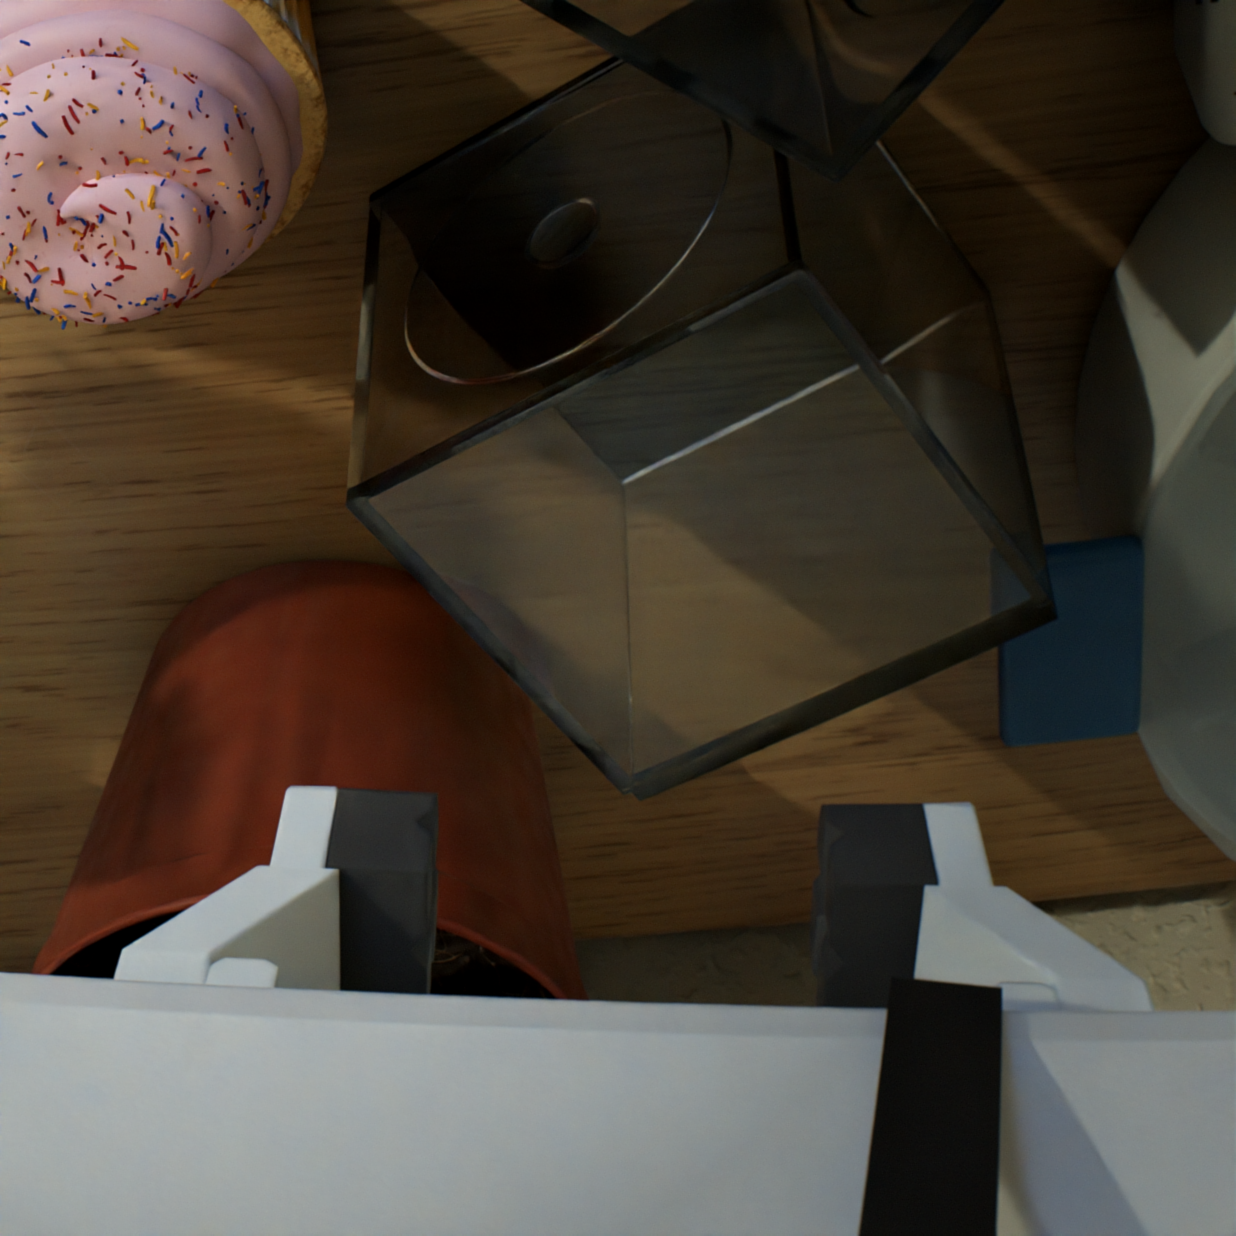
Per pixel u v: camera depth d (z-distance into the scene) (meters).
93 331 0.466
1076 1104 0.182
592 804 0.527
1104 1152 0.177
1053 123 0.411
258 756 0.446
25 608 0.512
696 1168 0.180
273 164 0.389
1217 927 0.530
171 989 0.206
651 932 0.551
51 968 0.433
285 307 0.456
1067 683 0.413
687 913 0.545
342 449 0.475
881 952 0.230
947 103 0.412
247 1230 0.178
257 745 0.449
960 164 0.418
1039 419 0.449
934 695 0.495
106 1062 0.197
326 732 0.449
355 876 0.237
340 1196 0.181
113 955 0.451
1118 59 0.402
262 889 0.234
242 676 0.468
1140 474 0.397
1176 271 0.400
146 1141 0.188
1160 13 0.395
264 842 0.427
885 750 0.506
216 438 0.478
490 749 0.460
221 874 0.421
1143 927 0.535
